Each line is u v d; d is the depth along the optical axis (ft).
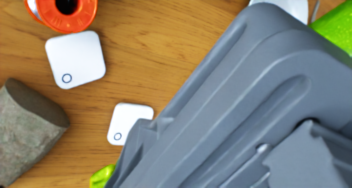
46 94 1.193
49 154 1.278
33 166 1.252
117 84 1.369
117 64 1.338
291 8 1.913
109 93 1.358
